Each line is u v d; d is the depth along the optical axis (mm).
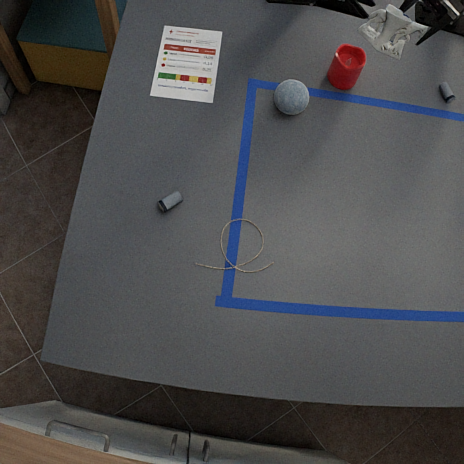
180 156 1168
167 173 1151
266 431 1566
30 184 1912
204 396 1615
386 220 1111
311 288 1050
